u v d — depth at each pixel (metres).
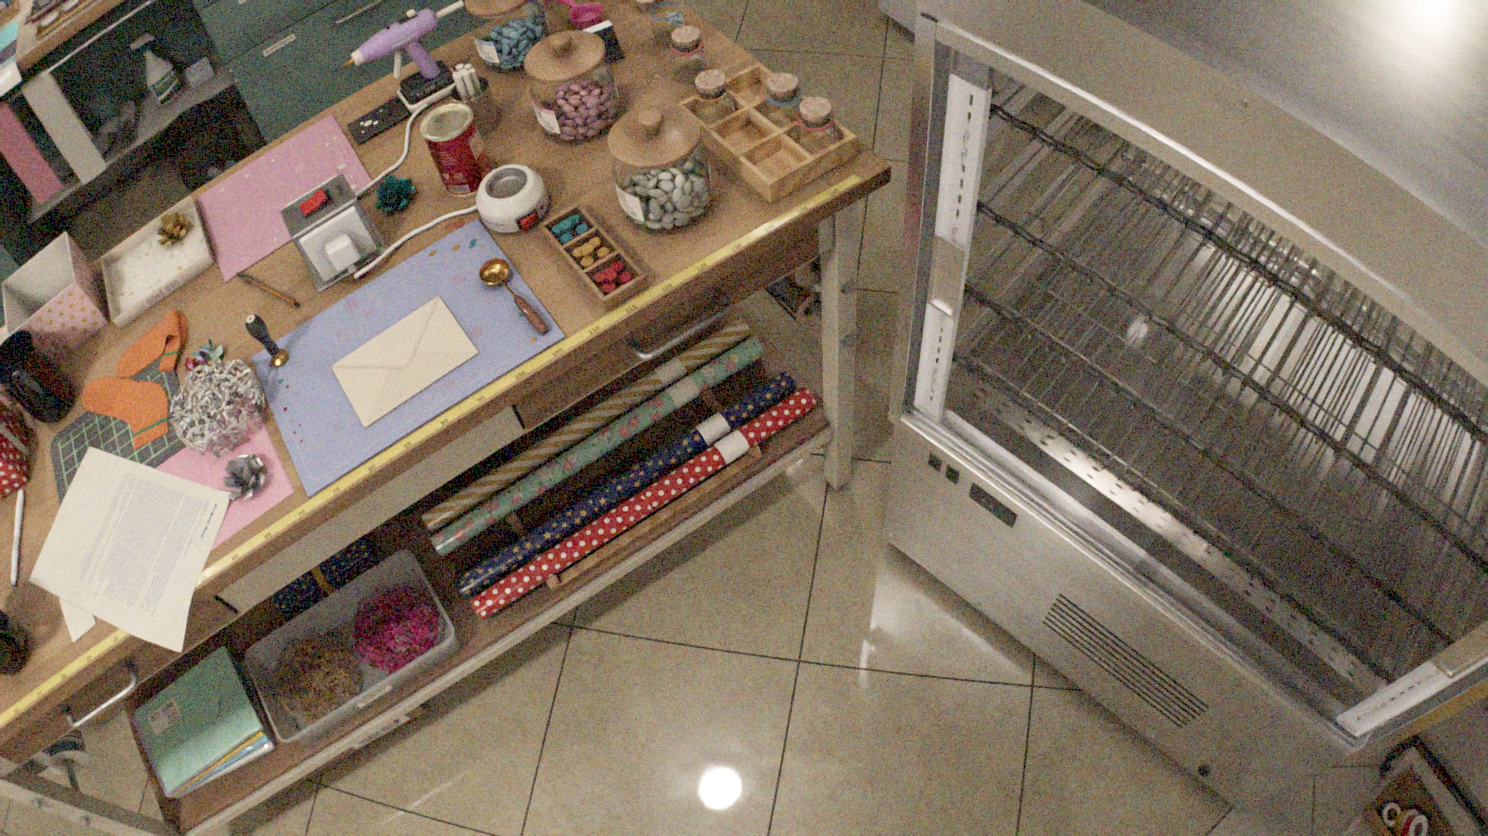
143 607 0.972
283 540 1.023
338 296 1.191
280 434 1.084
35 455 1.111
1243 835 1.505
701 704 1.772
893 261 2.285
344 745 1.538
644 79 1.356
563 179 1.258
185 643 1.079
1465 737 1.360
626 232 1.195
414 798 1.706
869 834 1.611
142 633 0.960
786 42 2.774
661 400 1.761
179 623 0.974
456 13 2.610
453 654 1.591
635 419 1.747
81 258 1.230
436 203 1.261
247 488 1.040
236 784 1.478
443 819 1.681
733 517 1.973
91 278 1.238
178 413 1.066
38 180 2.105
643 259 1.168
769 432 1.722
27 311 1.233
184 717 1.483
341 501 1.042
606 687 1.805
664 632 1.855
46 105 1.979
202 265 1.243
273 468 1.059
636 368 1.869
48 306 1.129
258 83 2.363
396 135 1.352
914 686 1.751
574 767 1.724
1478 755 1.334
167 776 1.423
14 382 1.031
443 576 1.671
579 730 1.763
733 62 1.359
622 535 1.673
